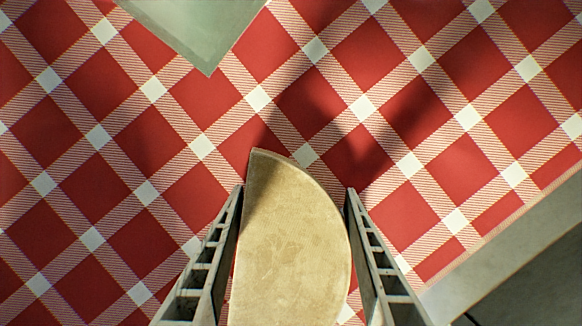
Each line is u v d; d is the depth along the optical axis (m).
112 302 0.206
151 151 0.201
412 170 0.200
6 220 0.204
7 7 0.197
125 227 0.204
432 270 0.203
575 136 0.198
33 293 0.206
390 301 0.117
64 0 0.196
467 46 0.195
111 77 0.199
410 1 0.194
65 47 0.198
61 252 0.205
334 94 0.198
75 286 0.206
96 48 0.198
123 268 0.205
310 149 0.200
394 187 0.200
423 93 0.197
